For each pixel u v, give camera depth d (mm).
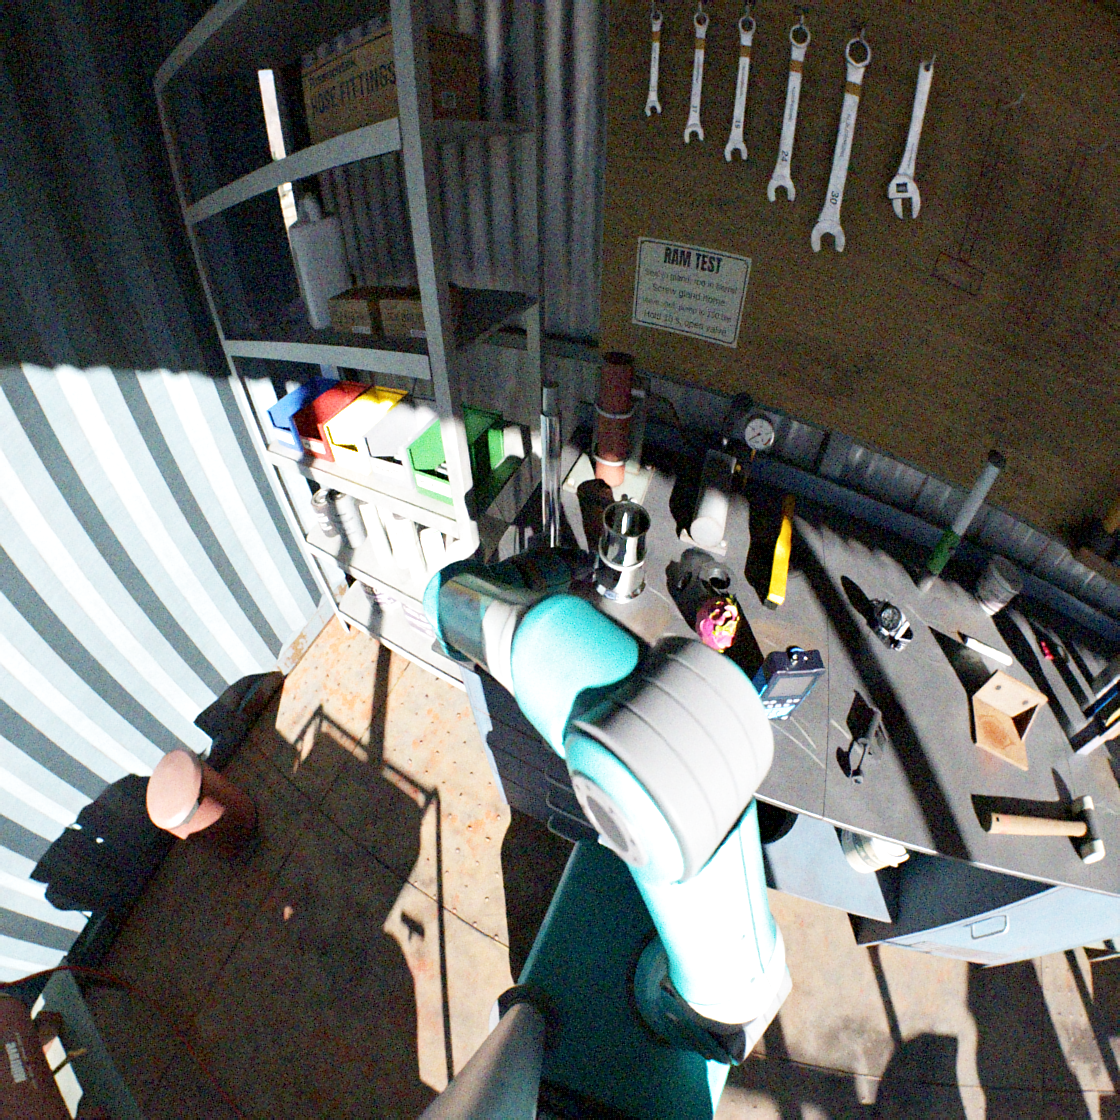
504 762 968
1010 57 229
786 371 768
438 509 958
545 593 264
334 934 1029
